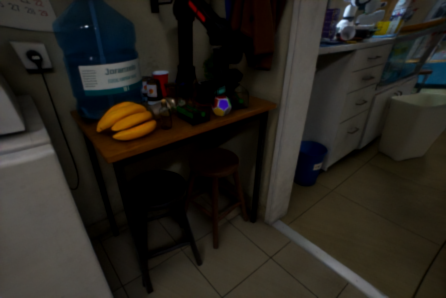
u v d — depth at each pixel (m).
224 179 1.682
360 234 1.385
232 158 1.268
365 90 1.697
